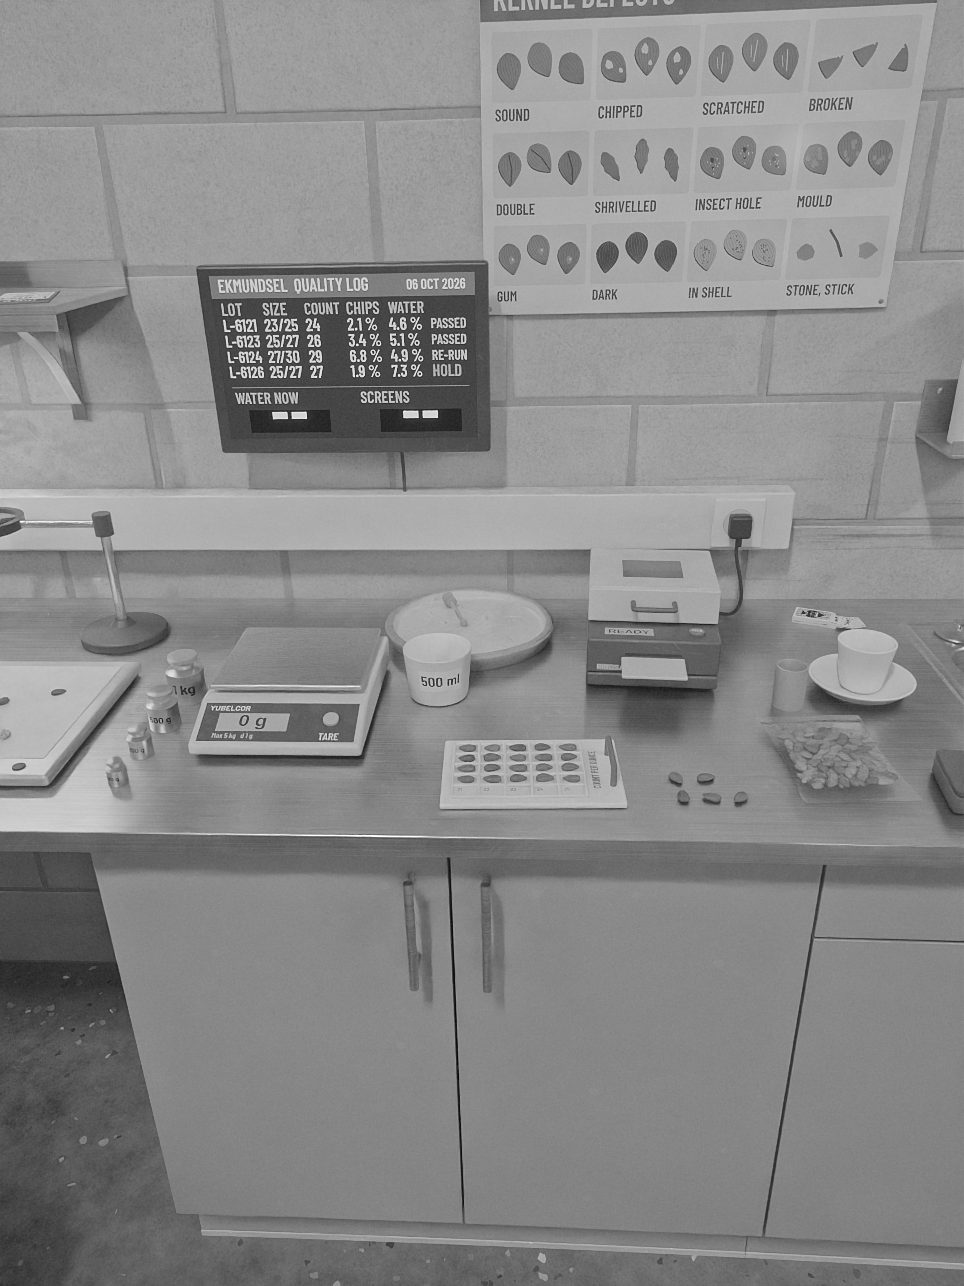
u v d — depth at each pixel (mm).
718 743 1264
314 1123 1381
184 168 1447
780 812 1124
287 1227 1593
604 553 1523
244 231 1481
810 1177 1372
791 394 1543
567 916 1188
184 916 1222
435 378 1476
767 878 1145
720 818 1116
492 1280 1534
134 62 1390
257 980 1264
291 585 1740
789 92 1355
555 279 1478
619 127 1384
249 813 1146
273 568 1726
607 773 1191
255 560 1721
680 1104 1323
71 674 1439
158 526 1645
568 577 1701
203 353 1564
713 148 1390
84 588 1764
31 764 1217
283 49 1372
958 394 1454
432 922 1204
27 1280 1554
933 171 1397
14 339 1431
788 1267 1544
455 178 1432
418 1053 1308
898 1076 1276
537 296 1490
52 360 1515
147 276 1518
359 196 1450
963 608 1637
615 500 1581
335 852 1114
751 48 1335
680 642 1353
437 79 1377
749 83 1353
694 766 1216
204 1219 1595
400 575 1718
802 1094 1301
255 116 1412
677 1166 1378
